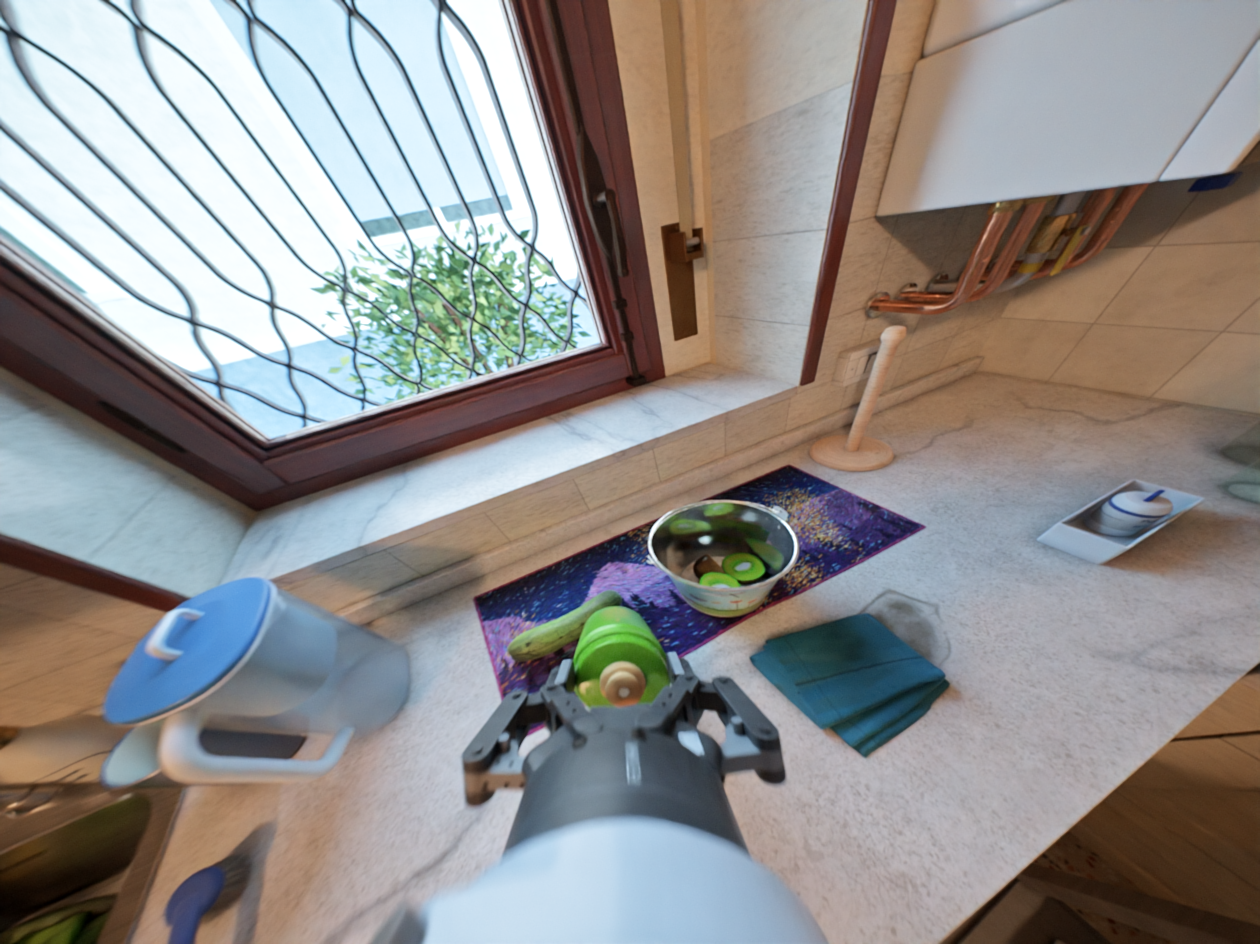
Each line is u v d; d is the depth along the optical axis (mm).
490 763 156
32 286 391
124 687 287
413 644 531
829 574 501
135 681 288
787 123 443
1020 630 402
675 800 103
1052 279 705
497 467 611
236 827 383
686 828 94
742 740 161
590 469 585
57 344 410
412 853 340
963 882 271
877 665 387
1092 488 541
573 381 710
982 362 871
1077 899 551
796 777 336
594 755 121
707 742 154
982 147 378
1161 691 339
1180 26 269
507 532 601
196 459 549
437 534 542
